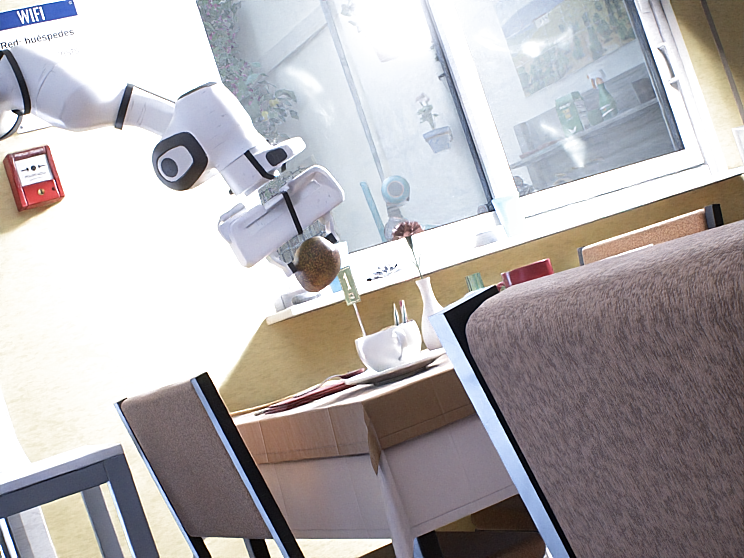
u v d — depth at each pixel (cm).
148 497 240.2
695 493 26.5
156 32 254.7
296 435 175.9
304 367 258.9
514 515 207.6
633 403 27.3
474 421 162.2
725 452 24.0
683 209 311.8
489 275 282.4
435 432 159.4
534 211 295.1
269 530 164.9
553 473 35.7
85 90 191.3
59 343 236.7
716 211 208.0
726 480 24.6
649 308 24.4
